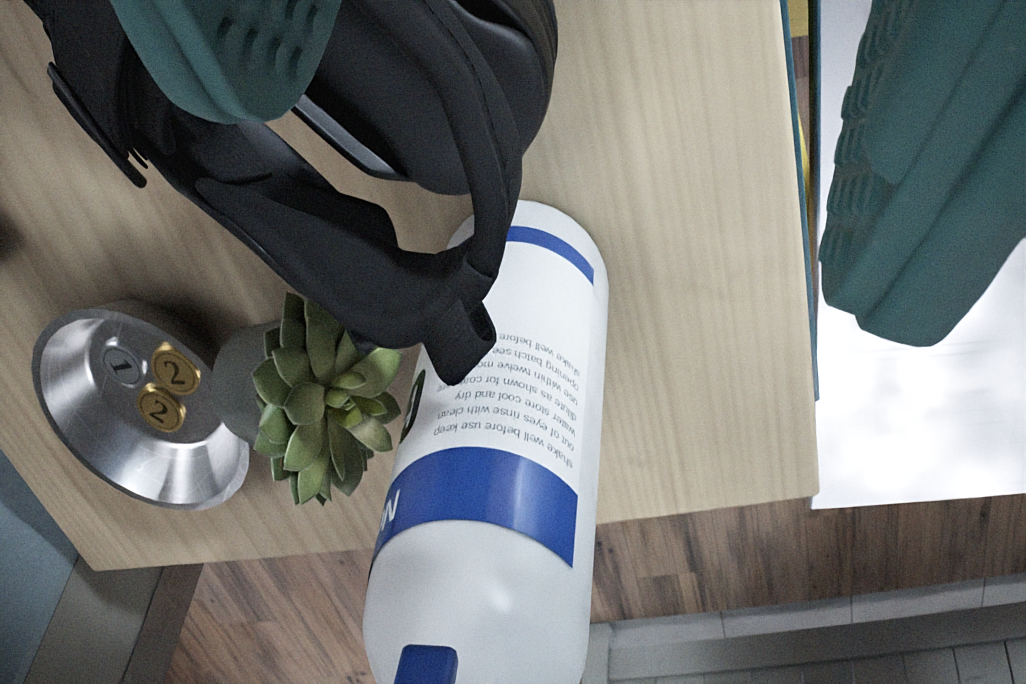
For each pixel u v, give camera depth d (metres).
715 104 0.303
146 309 0.379
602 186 0.328
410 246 0.354
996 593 1.869
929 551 1.812
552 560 0.245
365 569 2.075
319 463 0.345
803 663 1.881
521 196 0.334
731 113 0.304
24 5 0.309
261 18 0.078
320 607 2.195
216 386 0.363
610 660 2.028
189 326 0.390
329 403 0.344
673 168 0.320
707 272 0.344
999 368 0.519
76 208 0.362
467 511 0.244
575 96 0.308
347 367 0.359
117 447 0.429
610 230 0.338
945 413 0.545
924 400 0.541
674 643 2.005
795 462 0.397
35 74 0.326
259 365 0.326
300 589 2.161
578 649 0.246
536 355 0.284
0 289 0.396
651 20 0.289
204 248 0.367
